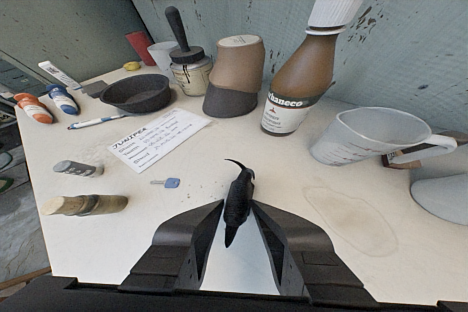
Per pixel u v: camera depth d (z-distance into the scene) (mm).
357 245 137
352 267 128
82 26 401
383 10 156
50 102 396
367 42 183
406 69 181
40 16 349
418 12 144
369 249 134
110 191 202
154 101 284
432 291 114
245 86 209
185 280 50
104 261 151
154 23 424
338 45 204
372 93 225
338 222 150
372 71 203
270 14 225
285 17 216
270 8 218
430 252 128
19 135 1760
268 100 174
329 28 97
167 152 233
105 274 144
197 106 308
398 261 127
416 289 116
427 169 174
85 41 424
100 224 175
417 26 151
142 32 399
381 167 181
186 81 289
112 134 281
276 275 68
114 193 200
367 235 141
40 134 307
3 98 1804
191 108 306
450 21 138
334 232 145
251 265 136
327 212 157
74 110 324
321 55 112
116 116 305
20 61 377
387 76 198
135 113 310
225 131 252
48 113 327
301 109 160
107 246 160
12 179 1320
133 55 523
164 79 318
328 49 109
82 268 149
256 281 129
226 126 259
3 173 1394
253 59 181
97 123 304
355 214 153
